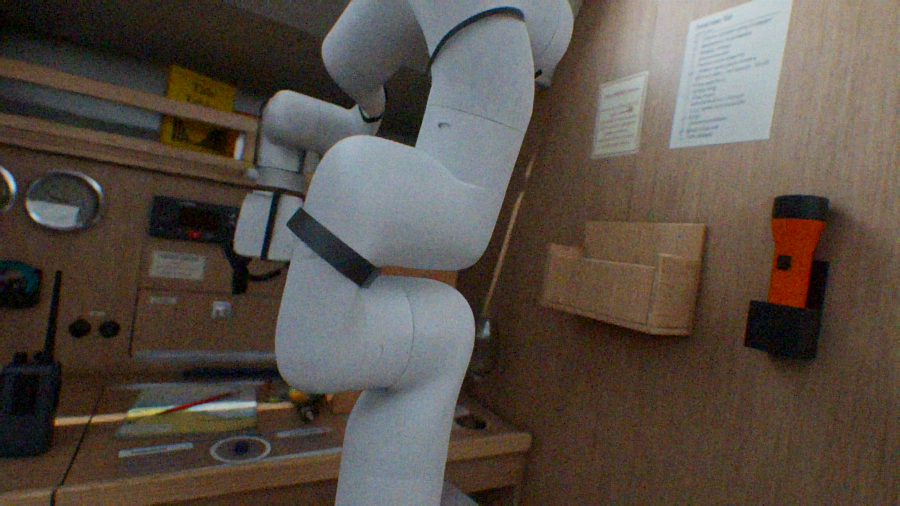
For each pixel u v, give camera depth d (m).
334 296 0.299
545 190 0.995
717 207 0.670
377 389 0.403
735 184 0.652
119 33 0.994
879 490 0.487
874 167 0.522
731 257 0.645
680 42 0.753
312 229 0.301
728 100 0.674
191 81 1.033
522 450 0.904
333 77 0.529
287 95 0.609
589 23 0.938
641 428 0.734
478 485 0.888
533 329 0.977
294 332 0.319
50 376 0.629
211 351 1.055
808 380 0.552
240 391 0.933
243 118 1.026
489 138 0.333
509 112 0.333
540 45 0.402
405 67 0.959
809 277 0.560
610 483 0.771
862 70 0.541
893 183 0.506
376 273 0.319
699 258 0.676
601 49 0.901
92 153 0.894
